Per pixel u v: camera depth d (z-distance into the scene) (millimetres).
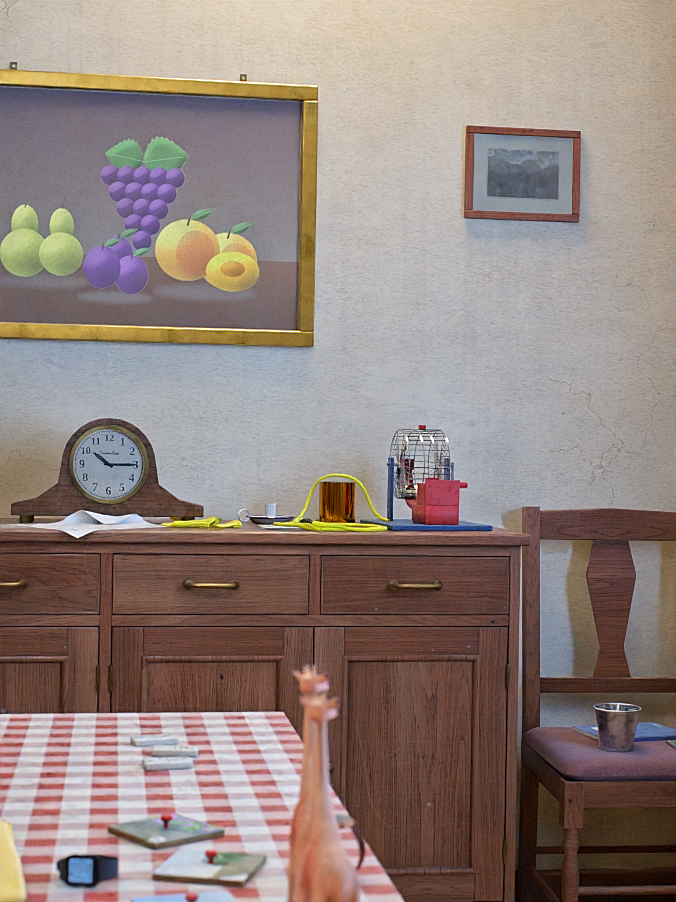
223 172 3398
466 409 3489
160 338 3361
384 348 3460
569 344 3525
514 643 3021
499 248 3500
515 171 3492
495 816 3016
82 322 3352
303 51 3433
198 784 1415
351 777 2980
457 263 3485
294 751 1578
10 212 3329
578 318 3528
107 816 1286
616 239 3542
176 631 2923
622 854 3543
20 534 2860
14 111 3330
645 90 3552
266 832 1242
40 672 2891
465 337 3488
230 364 3408
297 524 3006
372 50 3456
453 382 3484
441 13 3480
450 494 3084
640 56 3550
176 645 2923
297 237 3422
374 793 2987
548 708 3517
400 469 3215
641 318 3551
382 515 3459
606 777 2995
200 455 3398
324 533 2947
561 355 3522
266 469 3420
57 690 2896
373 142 3457
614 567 3451
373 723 2987
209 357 3401
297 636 2957
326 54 3441
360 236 3452
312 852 889
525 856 3401
